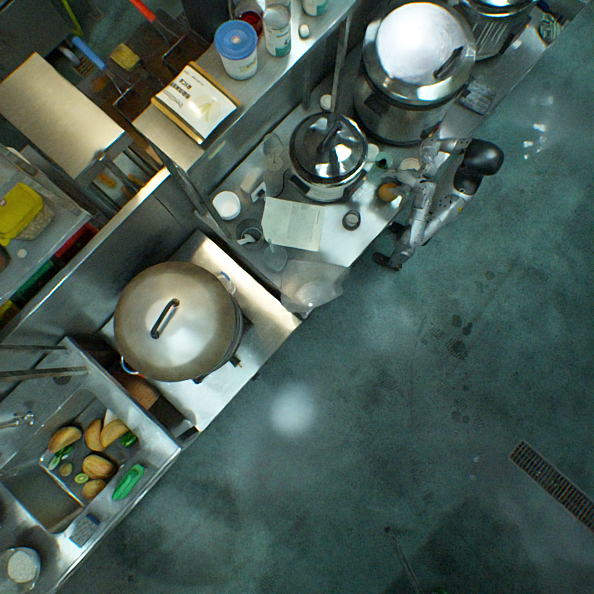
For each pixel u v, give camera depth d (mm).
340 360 2614
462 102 1967
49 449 1842
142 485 1703
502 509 2508
